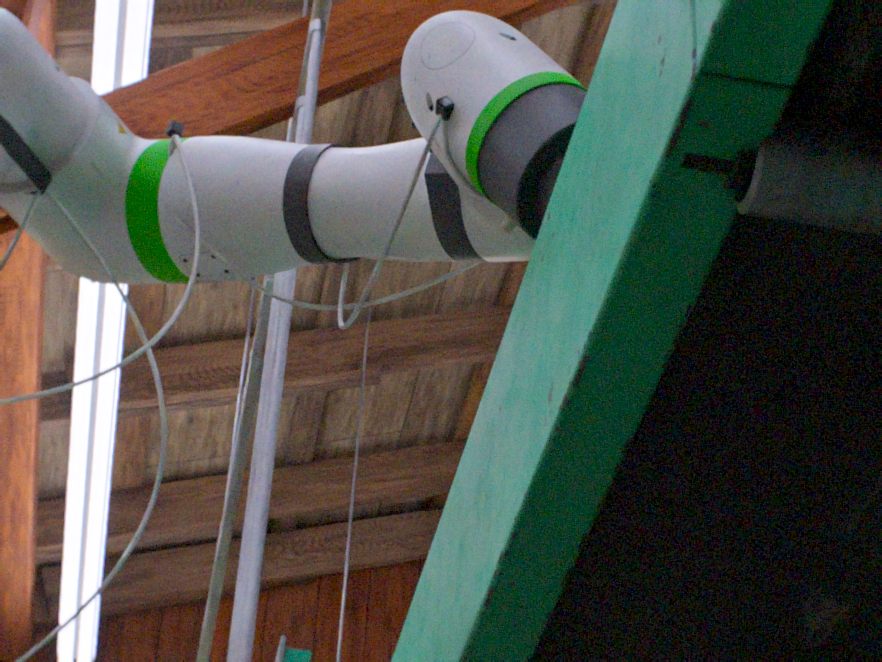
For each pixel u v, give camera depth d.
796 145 0.940
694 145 0.945
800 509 1.246
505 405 1.321
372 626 7.884
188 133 4.001
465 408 7.575
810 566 1.300
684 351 1.123
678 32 0.955
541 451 1.162
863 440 1.184
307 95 3.354
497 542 1.273
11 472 6.449
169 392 6.605
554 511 1.206
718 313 1.094
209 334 6.785
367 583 7.987
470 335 6.952
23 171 1.677
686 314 1.049
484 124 1.432
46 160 1.705
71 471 6.115
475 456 1.425
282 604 7.868
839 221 0.955
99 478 6.108
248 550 3.071
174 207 1.718
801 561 1.295
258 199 1.689
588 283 1.092
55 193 1.718
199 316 6.685
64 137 1.705
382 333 6.891
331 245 1.685
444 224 1.610
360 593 7.956
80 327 5.525
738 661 1.405
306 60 3.543
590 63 6.097
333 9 4.262
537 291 1.258
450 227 1.609
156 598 7.698
